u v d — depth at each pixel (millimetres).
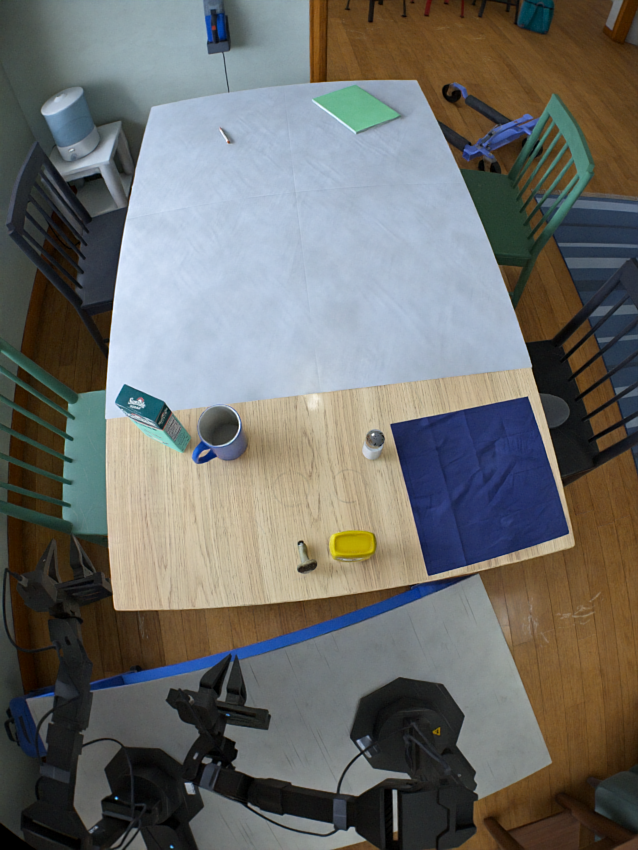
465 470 937
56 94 1469
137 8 1311
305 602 1517
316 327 1044
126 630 1434
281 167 1236
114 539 854
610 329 1963
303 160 1249
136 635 1431
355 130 1296
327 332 1041
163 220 1154
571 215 2220
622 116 2717
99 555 1529
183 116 1337
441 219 1180
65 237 1341
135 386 977
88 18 1271
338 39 2857
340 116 1323
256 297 1069
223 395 978
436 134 1322
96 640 1407
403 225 1165
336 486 918
